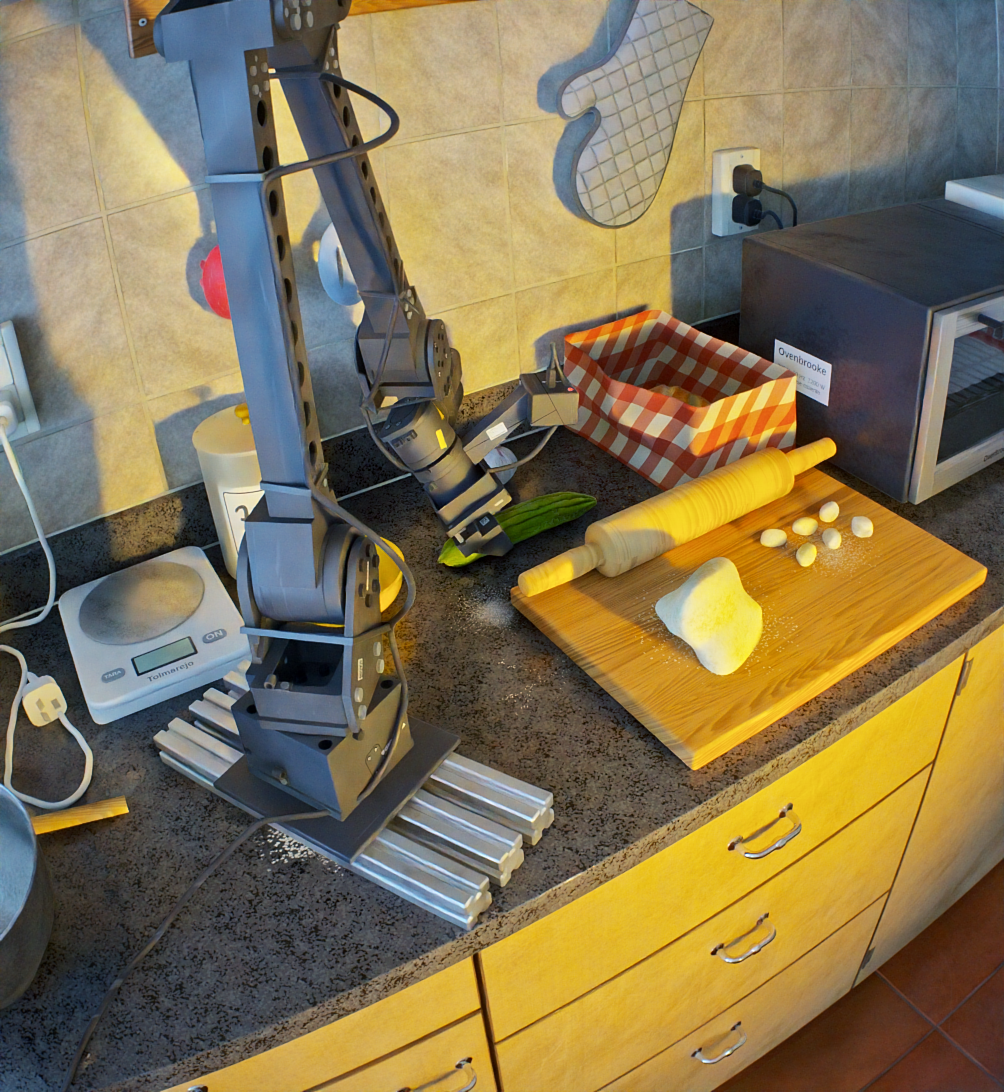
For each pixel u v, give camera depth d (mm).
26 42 727
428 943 626
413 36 934
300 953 621
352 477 1119
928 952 1468
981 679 1016
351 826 672
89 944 621
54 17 731
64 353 894
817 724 773
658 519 920
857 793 955
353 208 706
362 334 844
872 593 879
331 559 638
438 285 1089
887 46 1282
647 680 806
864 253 1035
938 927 1508
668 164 1178
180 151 867
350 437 1097
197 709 790
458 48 966
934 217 1170
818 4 1181
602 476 1127
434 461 962
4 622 954
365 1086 728
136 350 935
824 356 1044
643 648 840
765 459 992
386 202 1011
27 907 532
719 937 937
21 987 539
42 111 772
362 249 747
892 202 1434
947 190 1278
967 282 953
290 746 663
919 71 1341
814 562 927
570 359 1171
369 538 620
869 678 813
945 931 1498
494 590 958
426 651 887
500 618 921
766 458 994
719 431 1023
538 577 877
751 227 1271
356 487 1127
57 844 702
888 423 992
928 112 1391
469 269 1101
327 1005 590
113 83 798
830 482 1048
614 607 891
